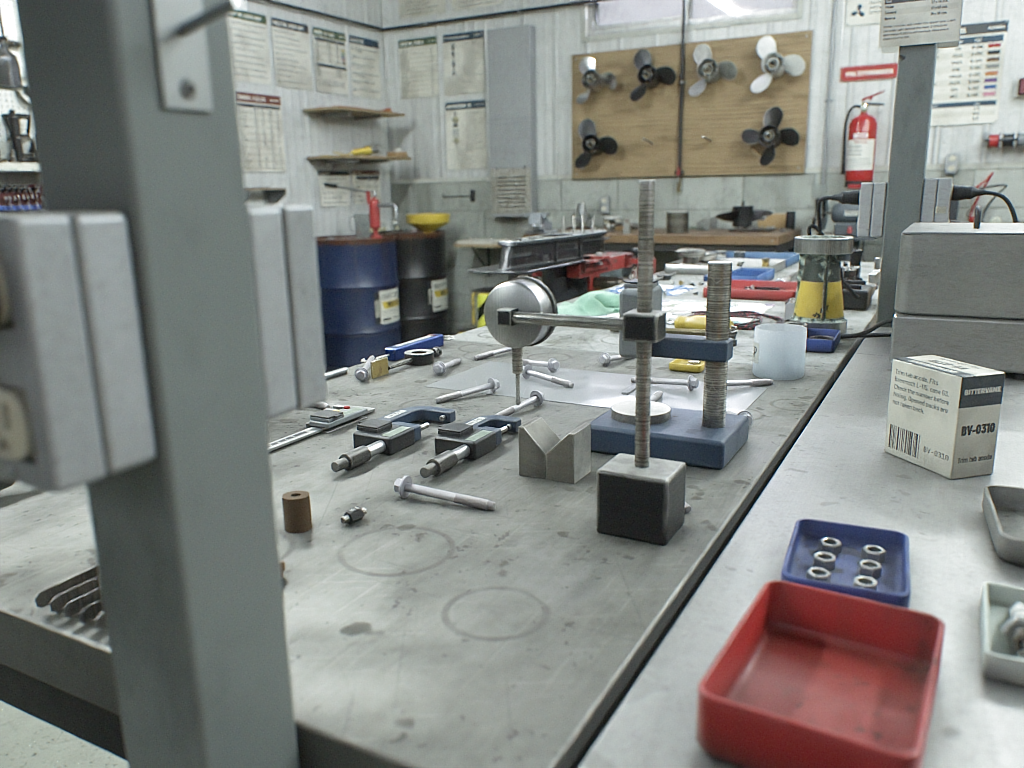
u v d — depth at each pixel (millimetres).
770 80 4654
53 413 299
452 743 421
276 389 397
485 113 5703
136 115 314
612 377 1208
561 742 419
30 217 286
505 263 2349
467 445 855
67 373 302
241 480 379
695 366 1225
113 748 562
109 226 312
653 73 4986
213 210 350
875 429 933
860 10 4479
